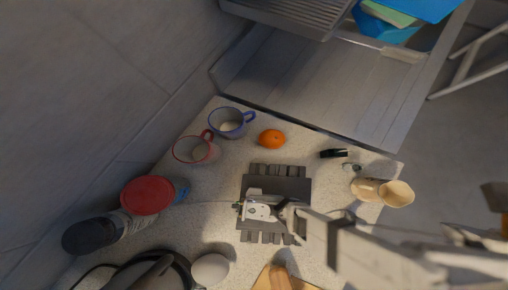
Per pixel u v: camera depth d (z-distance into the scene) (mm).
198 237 368
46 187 219
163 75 272
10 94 146
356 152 414
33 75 151
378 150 431
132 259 338
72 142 214
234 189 393
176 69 288
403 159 1292
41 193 218
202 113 438
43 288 328
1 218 196
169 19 226
